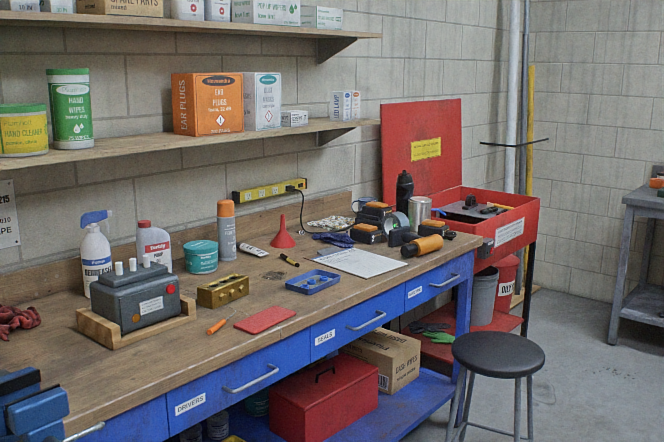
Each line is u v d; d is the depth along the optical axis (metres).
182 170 2.205
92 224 1.804
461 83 3.659
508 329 3.323
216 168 2.325
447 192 3.476
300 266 2.150
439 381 2.723
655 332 3.735
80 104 1.654
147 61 2.018
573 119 4.122
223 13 2.027
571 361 3.371
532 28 4.180
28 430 1.023
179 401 1.438
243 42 2.319
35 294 1.823
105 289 1.541
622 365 3.320
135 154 2.044
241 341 1.565
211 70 2.227
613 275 4.147
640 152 3.884
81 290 1.902
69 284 1.905
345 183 2.953
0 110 1.488
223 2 2.019
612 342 3.553
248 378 1.609
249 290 1.919
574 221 4.254
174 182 2.187
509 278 3.693
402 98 3.204
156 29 1.945
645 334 3.708
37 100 1.759
